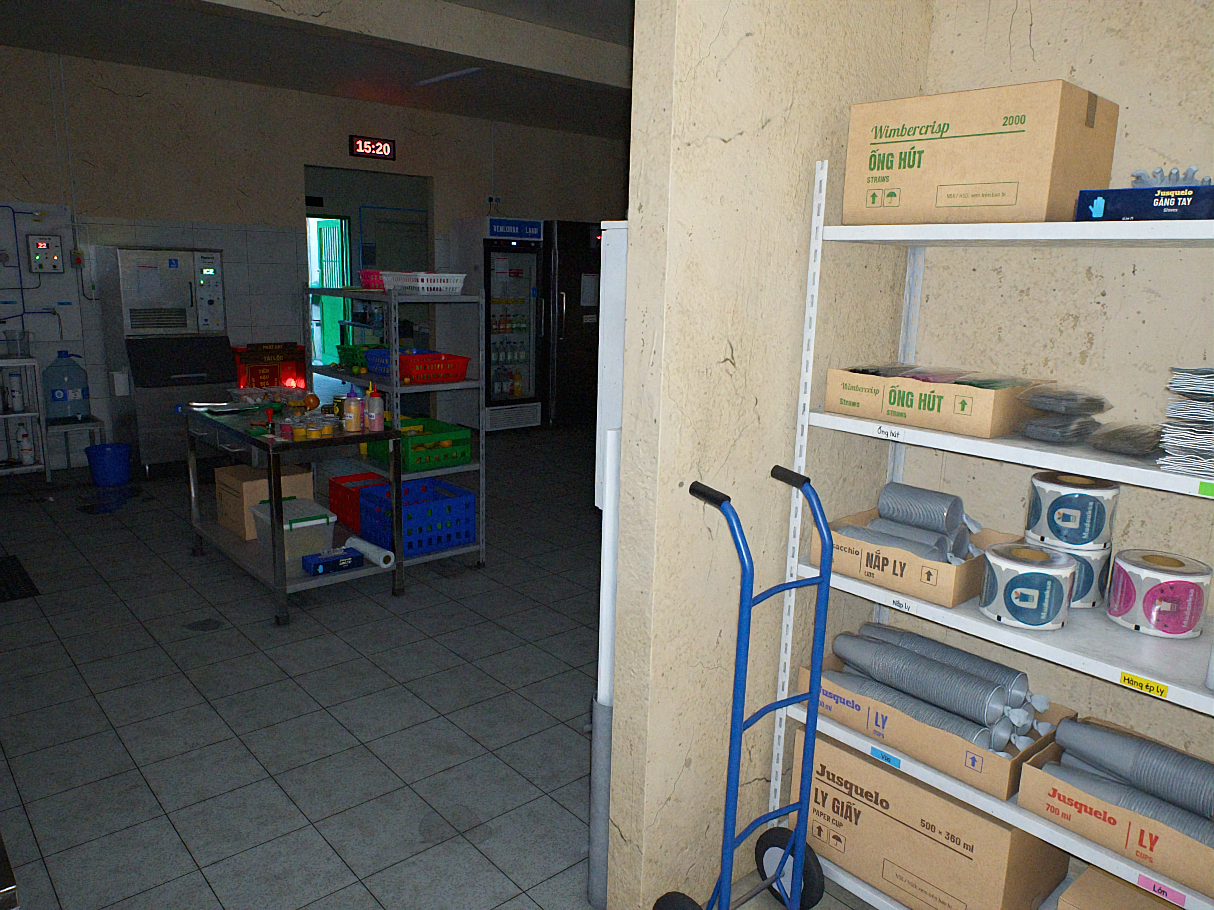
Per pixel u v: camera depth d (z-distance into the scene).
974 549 2.089
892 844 2.029
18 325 6.056
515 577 4.454
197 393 6.184
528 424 8.306
